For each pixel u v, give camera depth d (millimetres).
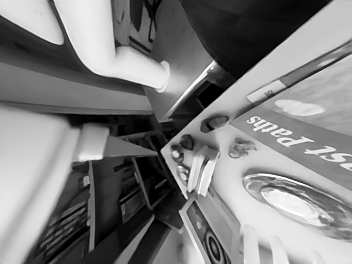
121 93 1336
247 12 822
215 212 284
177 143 449
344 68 166
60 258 516
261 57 771
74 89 1064
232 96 249
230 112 257
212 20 986
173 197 869
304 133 188
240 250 582
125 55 268
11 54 903
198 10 1080
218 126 265
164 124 1856
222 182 309
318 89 176
